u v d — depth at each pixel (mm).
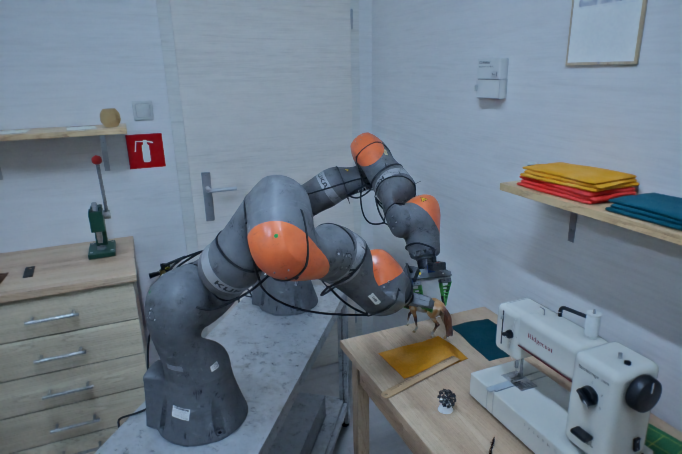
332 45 2413
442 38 1975
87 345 1883
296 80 2390
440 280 1586
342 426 2416
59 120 2082
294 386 1540
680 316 1236
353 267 1141
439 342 1685
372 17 2479
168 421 1319
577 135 1445
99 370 1926
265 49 2296
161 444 1309
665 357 1288
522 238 1714
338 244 1094
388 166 1741
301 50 2362
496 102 1740
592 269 1462
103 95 2120
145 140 2229
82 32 2031
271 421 1387
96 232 2040
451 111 1986
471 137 1893
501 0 1650
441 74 2014
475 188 1913
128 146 2209
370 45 2521
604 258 1418
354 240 1145
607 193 1244
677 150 1187
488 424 1298
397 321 2688
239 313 2007
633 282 1343
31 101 2026
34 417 1878
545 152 1566
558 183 1303
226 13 2191
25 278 1845
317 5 2334
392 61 2358
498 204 1804
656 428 1268
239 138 2359
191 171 2314
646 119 1247
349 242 1127
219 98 2276
